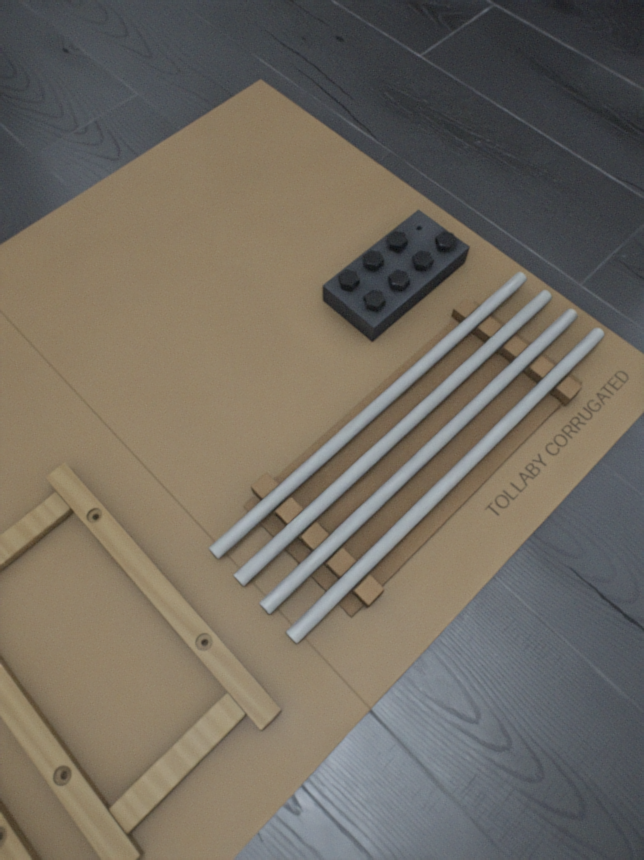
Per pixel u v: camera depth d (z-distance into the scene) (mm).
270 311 871
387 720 664
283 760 644
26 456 783
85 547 735
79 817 608
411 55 1098
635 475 776
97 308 874
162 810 626
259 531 743
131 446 788
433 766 646
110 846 598
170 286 889
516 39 1115
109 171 988
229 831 618
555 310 870
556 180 977
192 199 955
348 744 655
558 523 752
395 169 988
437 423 795
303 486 761
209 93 1060
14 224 944
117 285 890
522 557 735
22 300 880
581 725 662
